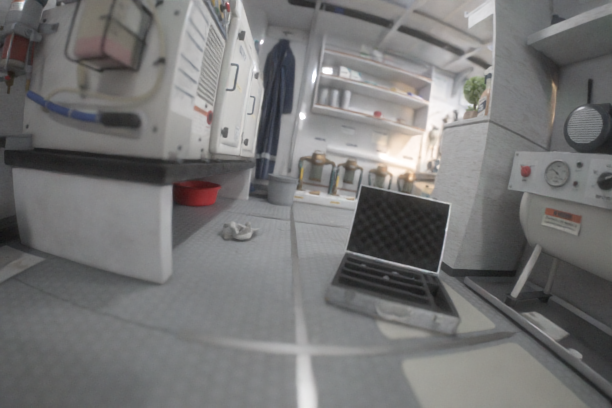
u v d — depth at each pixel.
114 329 0.348
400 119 2.183
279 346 0.424
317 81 1.996
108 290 0.451
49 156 0.414
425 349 0.450
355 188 2.542
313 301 0.613
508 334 0.495
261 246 0.952
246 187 1.831
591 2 0.390
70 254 0.499
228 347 0.396
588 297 0.522
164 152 0.491
